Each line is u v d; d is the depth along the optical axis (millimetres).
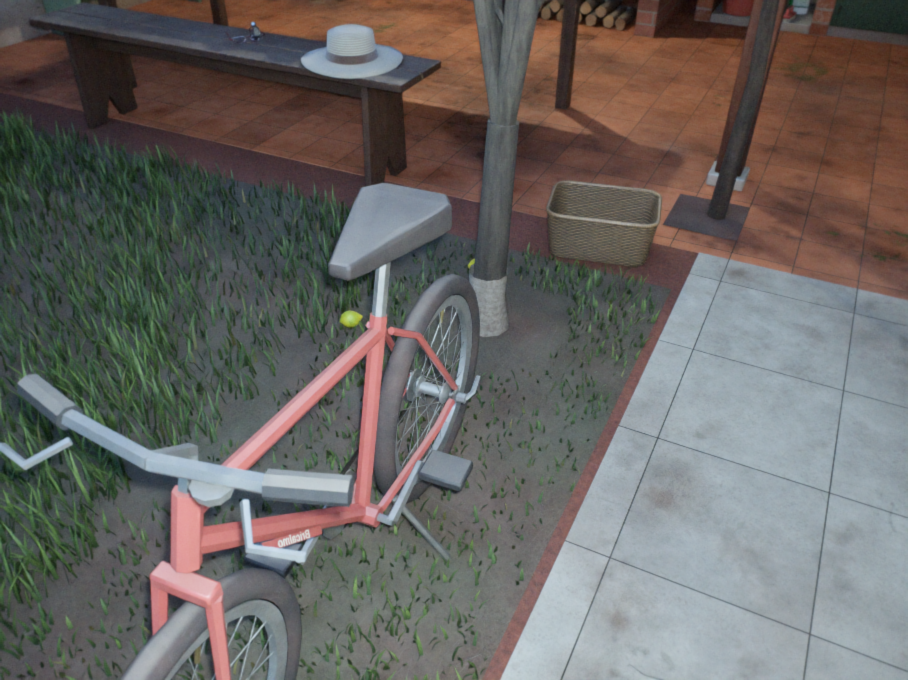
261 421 1936
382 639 1463
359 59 2703
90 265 2392
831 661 1433
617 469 1814
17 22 4393
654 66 4145
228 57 2850
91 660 1426
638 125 3488
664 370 2106
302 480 773
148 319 2188
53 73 4012
